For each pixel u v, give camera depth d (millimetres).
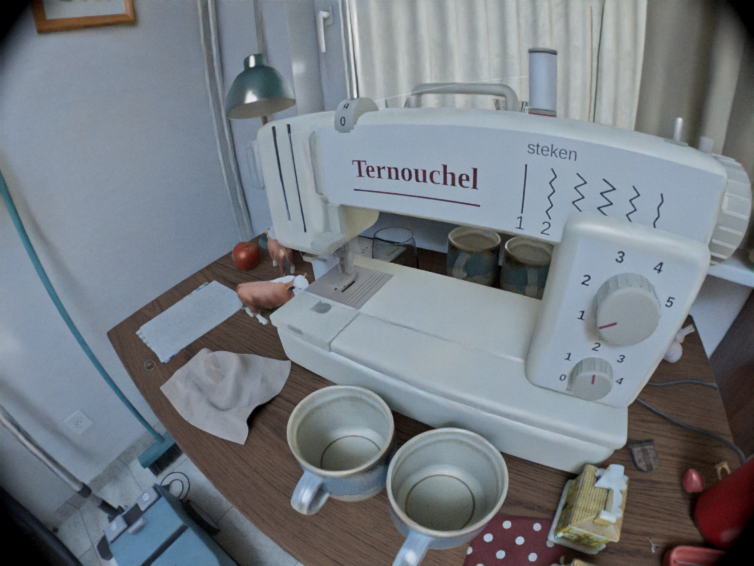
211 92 893
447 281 402
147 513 540
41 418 563
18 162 440
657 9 237
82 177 622
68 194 596
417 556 153
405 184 231
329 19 720
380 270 438
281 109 500
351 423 306
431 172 215
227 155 1081
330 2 694
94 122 602
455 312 348
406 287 398
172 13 661
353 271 411
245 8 727
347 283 415
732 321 435
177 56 752
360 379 326
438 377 272
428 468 261
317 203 289
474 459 233
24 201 480
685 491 173
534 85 198
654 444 230
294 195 293
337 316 362
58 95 478
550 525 195
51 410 597
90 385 733
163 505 572
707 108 239
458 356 291
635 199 144
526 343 294
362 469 204
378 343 316
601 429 194
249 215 1253
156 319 508
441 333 321
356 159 242
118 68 600
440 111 202
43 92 439
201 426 313
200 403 345
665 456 213
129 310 859
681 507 162
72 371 672
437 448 242
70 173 585
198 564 469
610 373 181
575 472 224
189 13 710
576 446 209
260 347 441
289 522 225
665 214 135
